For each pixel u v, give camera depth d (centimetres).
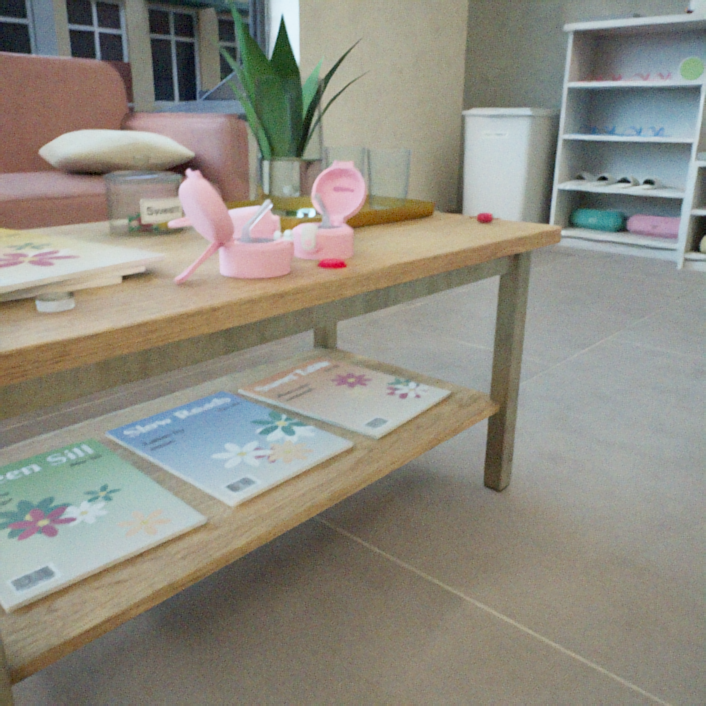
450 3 366.8
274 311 62.1
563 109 325.8
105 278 62.6
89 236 88.0
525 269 103.0
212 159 194.4
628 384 162.1
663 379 165.6
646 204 337.1
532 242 96.4
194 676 75.5
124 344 51.3
